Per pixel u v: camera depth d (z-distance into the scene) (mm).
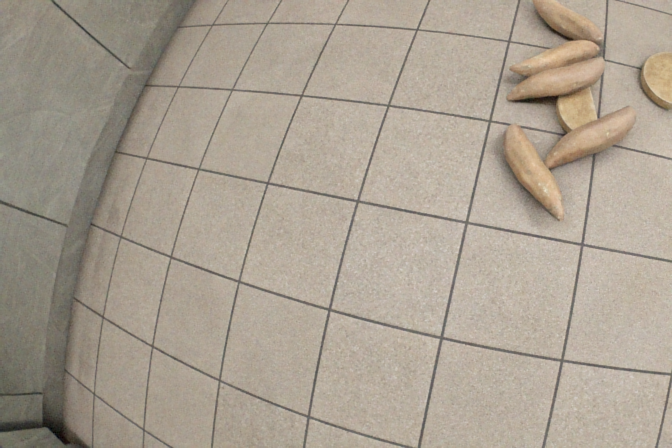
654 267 659
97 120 606
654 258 664
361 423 589
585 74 666
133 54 661
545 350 624
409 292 648
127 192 694
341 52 775
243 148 718
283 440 574
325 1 819
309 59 772
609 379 611
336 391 602
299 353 617
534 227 677
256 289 645
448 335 630
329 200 689
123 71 646
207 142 723
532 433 588
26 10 330
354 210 684
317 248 666
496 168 705
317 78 758
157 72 783
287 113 737
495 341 628
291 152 714
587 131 640
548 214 683
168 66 786
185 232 671
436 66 762
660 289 649
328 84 754
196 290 641
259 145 719
